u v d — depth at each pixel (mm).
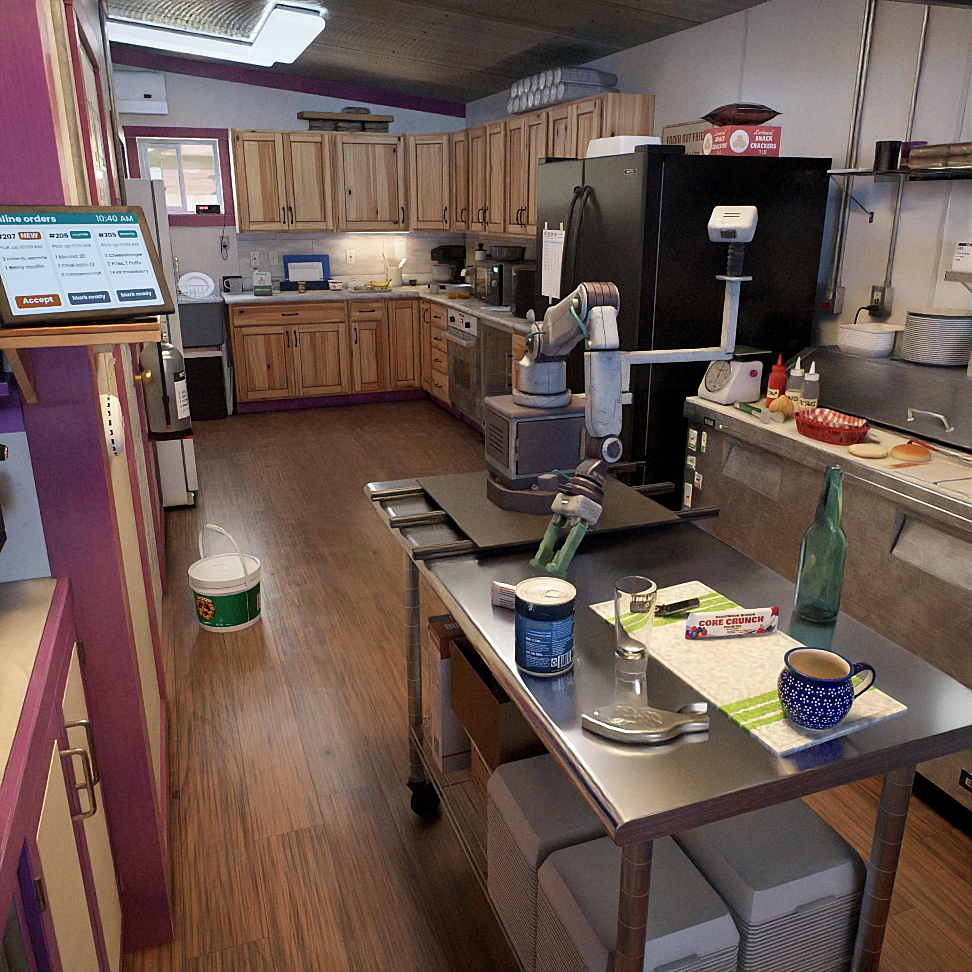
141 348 4118
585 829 1393
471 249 7335
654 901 1244
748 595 1437
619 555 1603
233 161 6353
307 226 6656
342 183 6653
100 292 1296
